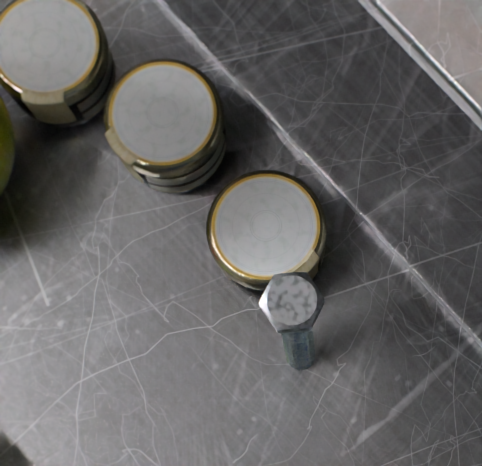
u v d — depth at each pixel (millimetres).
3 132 524
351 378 559
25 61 540
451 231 564
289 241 529
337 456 554
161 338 562
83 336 561
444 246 563
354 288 566
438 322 564
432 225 564
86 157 574
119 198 571
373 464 554
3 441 554
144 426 555
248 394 558
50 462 553
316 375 560
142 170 537
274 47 576
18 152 574
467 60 361
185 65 541
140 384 558
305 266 528
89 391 558
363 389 559
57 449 554
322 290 565
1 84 541
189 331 562
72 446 554
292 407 557
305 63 575
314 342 562
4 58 540
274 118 571
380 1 364
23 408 556
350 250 568
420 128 571
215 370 560
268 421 556
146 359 560
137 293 565
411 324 563
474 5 364
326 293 565
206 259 567
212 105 538
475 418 557
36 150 574
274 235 529
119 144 535
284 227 529
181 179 549
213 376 559
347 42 577
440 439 556
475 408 558
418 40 362
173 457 553
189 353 561
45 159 574
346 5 580
